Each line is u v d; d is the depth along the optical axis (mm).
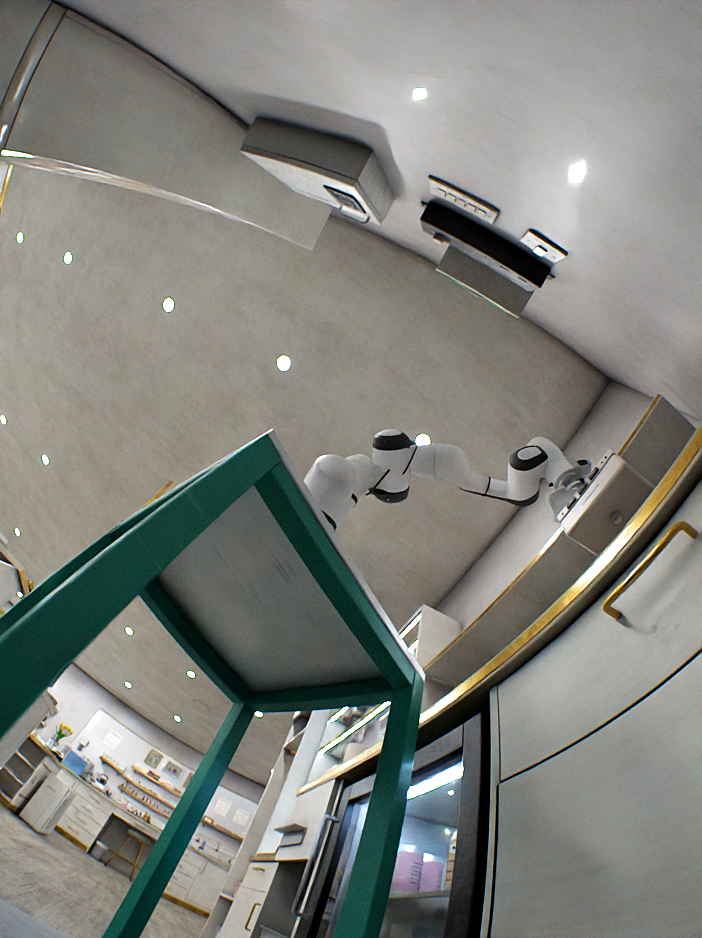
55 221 1979
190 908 2446
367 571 2475
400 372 1929
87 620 169
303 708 573
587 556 1136
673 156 162
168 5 174
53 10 125
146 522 235
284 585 504
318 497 749
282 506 413
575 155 259
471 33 157
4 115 198
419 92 287
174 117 449
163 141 473
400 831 307
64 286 2183
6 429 3005
